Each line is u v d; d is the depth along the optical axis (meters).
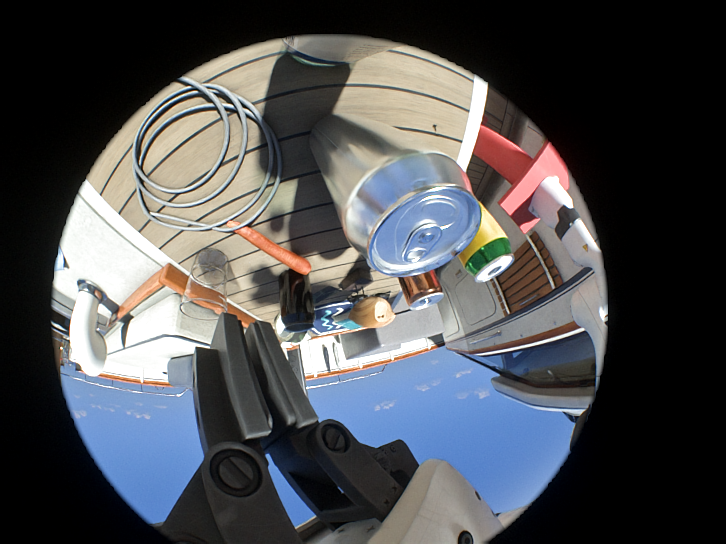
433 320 1.167
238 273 0.298
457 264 1.261
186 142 0.063
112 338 0.287
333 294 0.470
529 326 0.547
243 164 0.119
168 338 0.243
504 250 0.086
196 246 0.202
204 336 0.339
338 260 0.330
